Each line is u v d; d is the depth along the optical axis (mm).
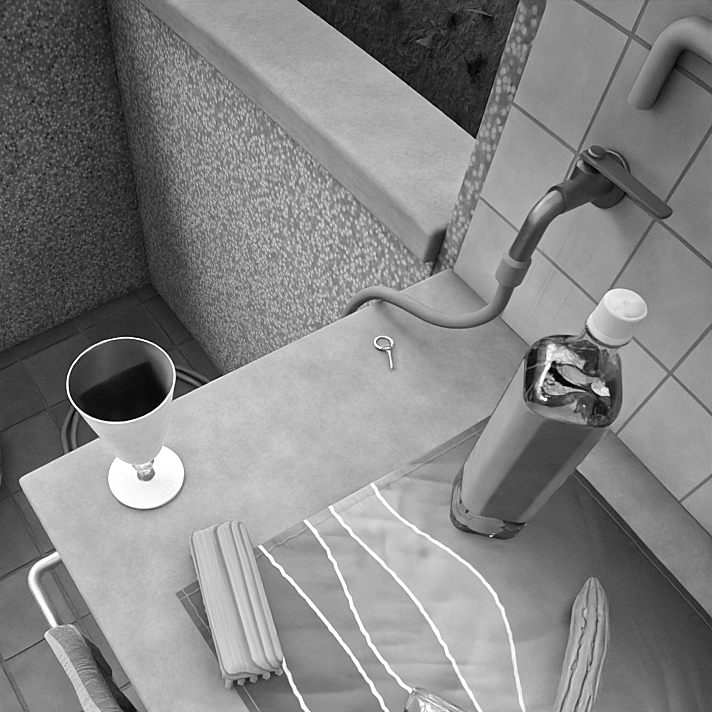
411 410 676
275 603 598
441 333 714
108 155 1419
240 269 1265
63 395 1671
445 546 618
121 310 1775
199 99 1052
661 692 564
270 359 702
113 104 1325
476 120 1002
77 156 1382
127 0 1073
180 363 1705
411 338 712
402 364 698
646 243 524
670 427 600
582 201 511
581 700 526
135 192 1538
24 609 1458
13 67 1160
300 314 1150
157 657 582
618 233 542
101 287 1728
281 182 978
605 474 647
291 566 612
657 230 510
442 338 712
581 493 637
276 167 967
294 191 961
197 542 567
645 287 547
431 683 569
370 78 846
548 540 618
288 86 839
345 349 706
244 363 1507
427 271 801
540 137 556
